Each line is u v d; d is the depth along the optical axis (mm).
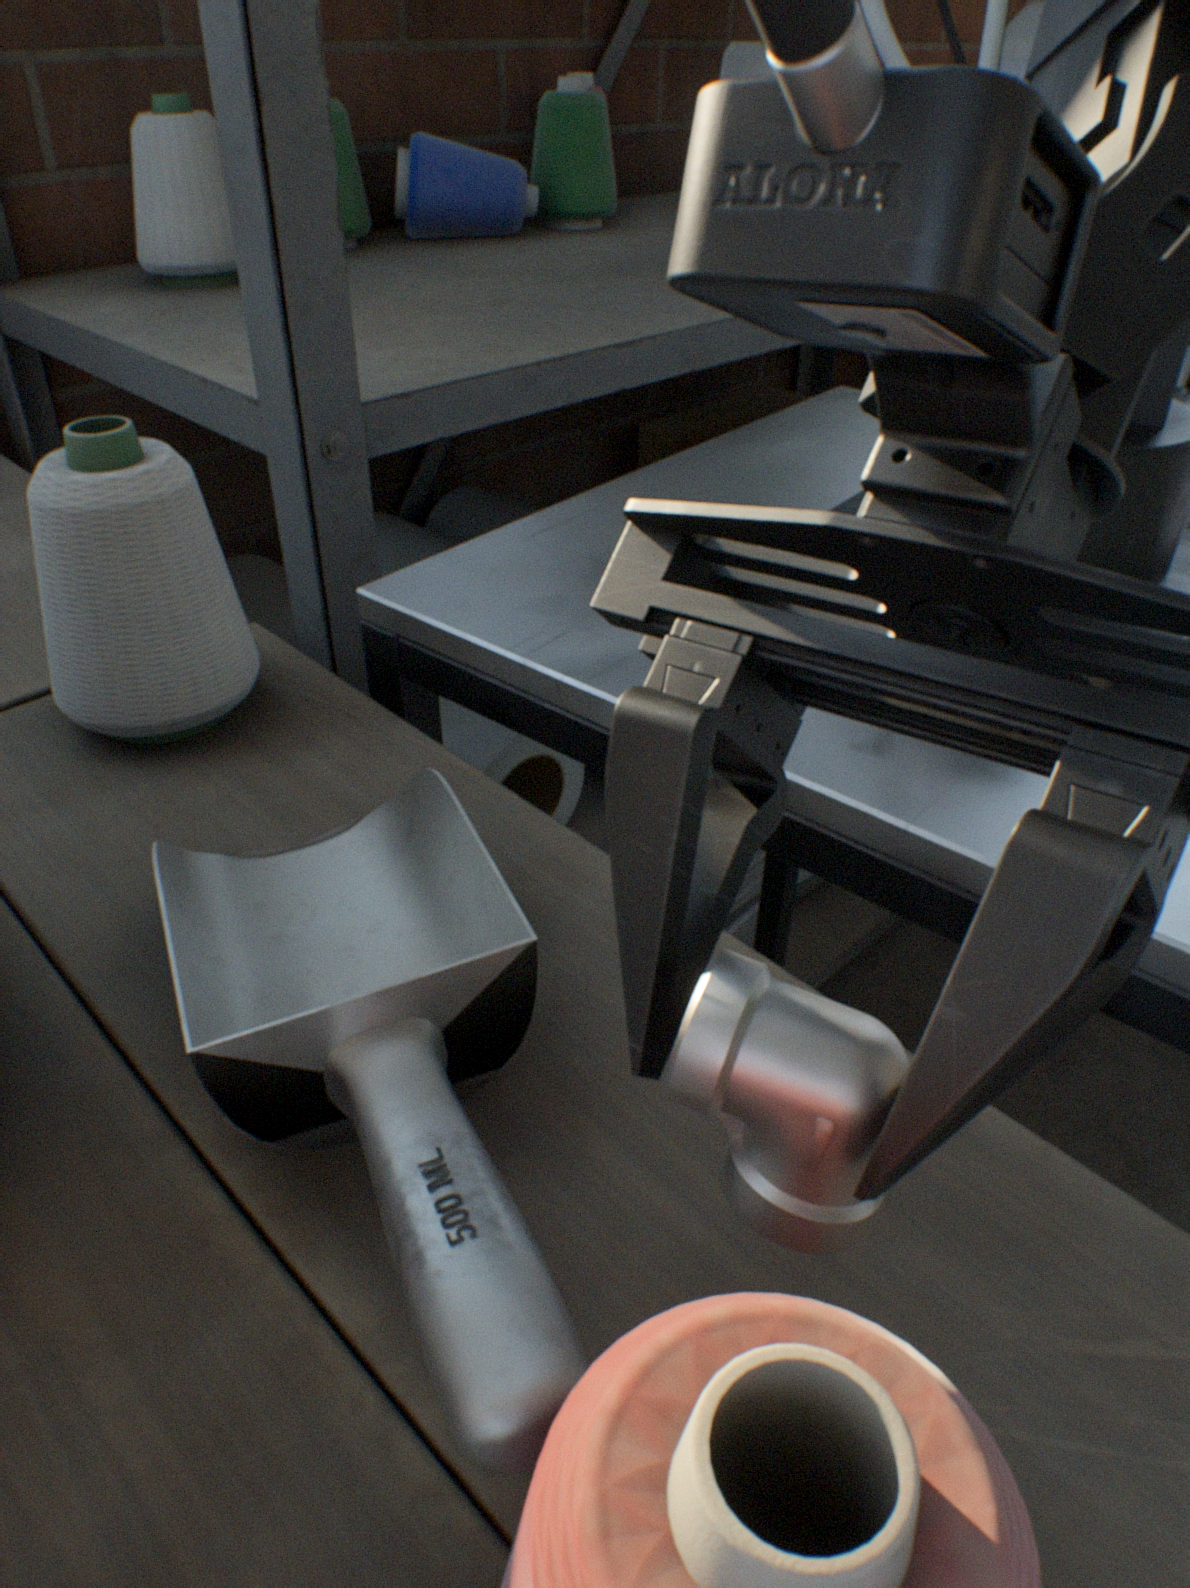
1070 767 185
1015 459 184
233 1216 290
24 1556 222
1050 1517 231
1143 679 207
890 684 210
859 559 212
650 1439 135
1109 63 219
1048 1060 1435
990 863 356
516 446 1338
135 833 424
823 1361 130
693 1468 121
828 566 228
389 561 1120
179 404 665
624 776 224
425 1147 248
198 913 356
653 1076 232
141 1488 234
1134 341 199
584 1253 282
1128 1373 256
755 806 248
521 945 292
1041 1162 305
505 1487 236
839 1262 280
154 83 890
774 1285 275
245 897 387
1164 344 453
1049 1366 258
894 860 384
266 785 451
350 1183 298
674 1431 137
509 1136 312
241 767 461
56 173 869
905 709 231
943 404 186
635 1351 145
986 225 125
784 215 135
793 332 174
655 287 839
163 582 433
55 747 473
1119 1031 1477
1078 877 172
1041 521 199
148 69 882
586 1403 142
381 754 470
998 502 184
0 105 822
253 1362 258
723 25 1275
